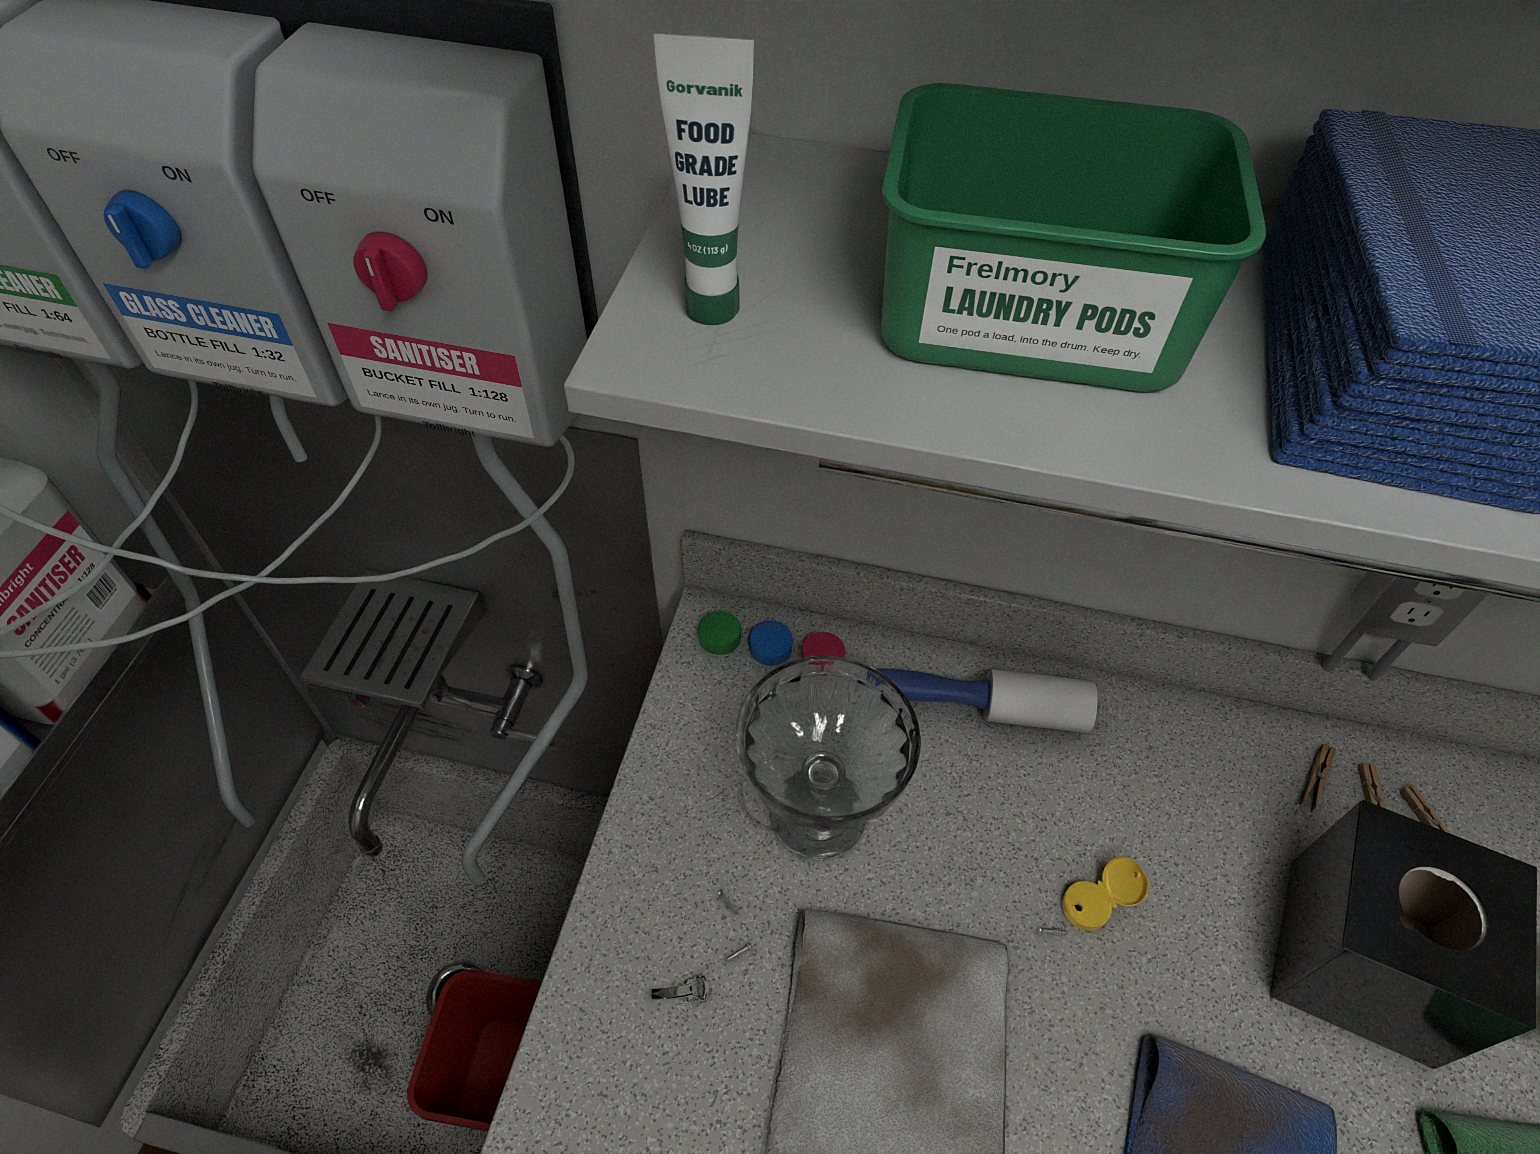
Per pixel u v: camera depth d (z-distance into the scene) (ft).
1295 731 3.295
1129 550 3.019
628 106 2.279
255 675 4.845
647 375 1.758
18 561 2.906
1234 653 3.188
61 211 2.409
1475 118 1.901
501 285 2.271
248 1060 5.152
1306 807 3.132
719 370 1.770
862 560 3.348
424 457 3.442
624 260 2.616
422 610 3.980
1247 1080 2.602
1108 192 1.853
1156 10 1.883
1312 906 2.729
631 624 3.971
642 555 3.593
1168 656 3.277
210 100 2.161
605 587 3.808
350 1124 5.024
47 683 3.090
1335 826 2.785
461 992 4.954
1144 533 2.950
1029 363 1.734
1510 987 2.388
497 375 2.500
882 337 1.798
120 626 3.339
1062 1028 2.725
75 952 4.038
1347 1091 2.644
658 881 2.949
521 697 4.412
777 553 3.368
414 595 4.024
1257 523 1.618
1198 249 1.490
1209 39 1.901
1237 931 2.894
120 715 4.027
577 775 5.247
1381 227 1.573
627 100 2.268
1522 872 2.562
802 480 3.112
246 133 2.220
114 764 4.047
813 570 3.356
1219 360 1.812
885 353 1.806
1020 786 3.156
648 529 3.487
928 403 1.729
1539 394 1.443
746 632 3.489
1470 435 1.520
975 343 1.715
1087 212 1.889
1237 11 1.854
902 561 3.304
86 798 3.936
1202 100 1.988
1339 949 2.456
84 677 3.231
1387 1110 2.619
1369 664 3.146
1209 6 1.858
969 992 2.733
